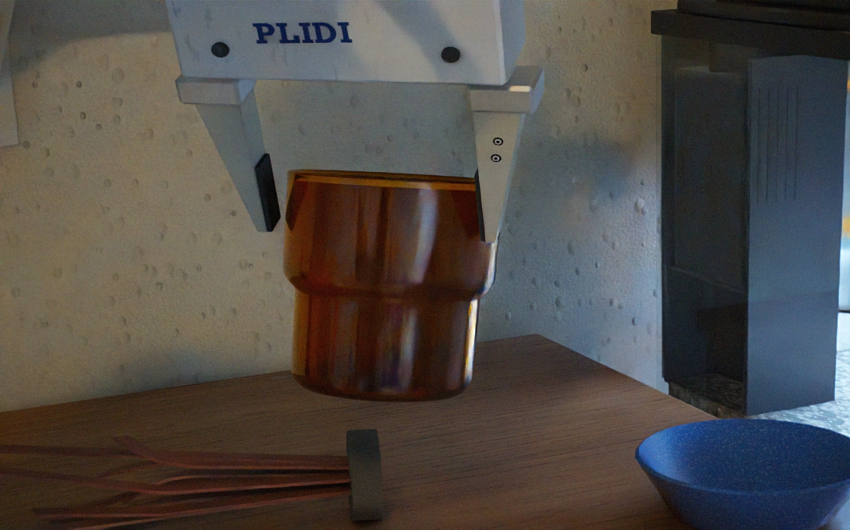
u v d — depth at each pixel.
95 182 1.051
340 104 1.103
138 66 1.044
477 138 0.601
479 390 1.056
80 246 1.057
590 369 1.093
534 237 1.184
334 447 0.961
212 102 0.613
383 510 0.865
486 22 0.558
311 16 0.571
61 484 0.915
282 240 1.110
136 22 1.037
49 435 0.996
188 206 1.079
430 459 0.937
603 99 1.179
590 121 1.179
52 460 0.953
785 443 0.877
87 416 1.028
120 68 1.040
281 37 0.579
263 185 0.636
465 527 0.839
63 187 1.044
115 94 1.043
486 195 0.616
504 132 0.597
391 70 0.577
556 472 0.911
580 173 1.186
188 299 1.094
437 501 0.875
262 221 0.646
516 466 0.922
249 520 0.857
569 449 0.946
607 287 1.217
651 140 1.202
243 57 0.587
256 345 1.120
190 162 1.072
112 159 1.052
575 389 1.053
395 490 0.892
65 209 1.048
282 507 0.873
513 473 0.911
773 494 0.784
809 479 0.863
